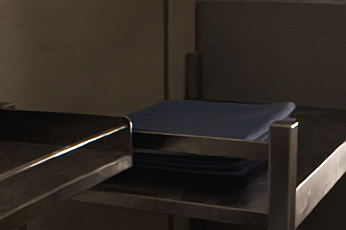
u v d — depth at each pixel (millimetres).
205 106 1252
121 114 1349
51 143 867
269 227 870
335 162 1092
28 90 1038
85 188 739
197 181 987
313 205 984
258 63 1613
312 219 1702
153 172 1026
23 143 872
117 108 1330
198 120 1153
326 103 1599
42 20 1043
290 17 1556
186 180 990
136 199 917
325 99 1596
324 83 1584
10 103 952
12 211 614
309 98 1606
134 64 1371
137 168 1045
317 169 982
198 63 1599
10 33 967
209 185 970
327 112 1514
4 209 617
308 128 1349
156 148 883
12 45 978
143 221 1498
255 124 1082
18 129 877
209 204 891
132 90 1379
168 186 960
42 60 1063
